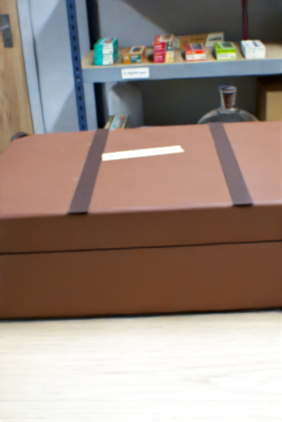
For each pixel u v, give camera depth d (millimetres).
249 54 2132
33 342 686
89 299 709
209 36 2431
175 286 700
